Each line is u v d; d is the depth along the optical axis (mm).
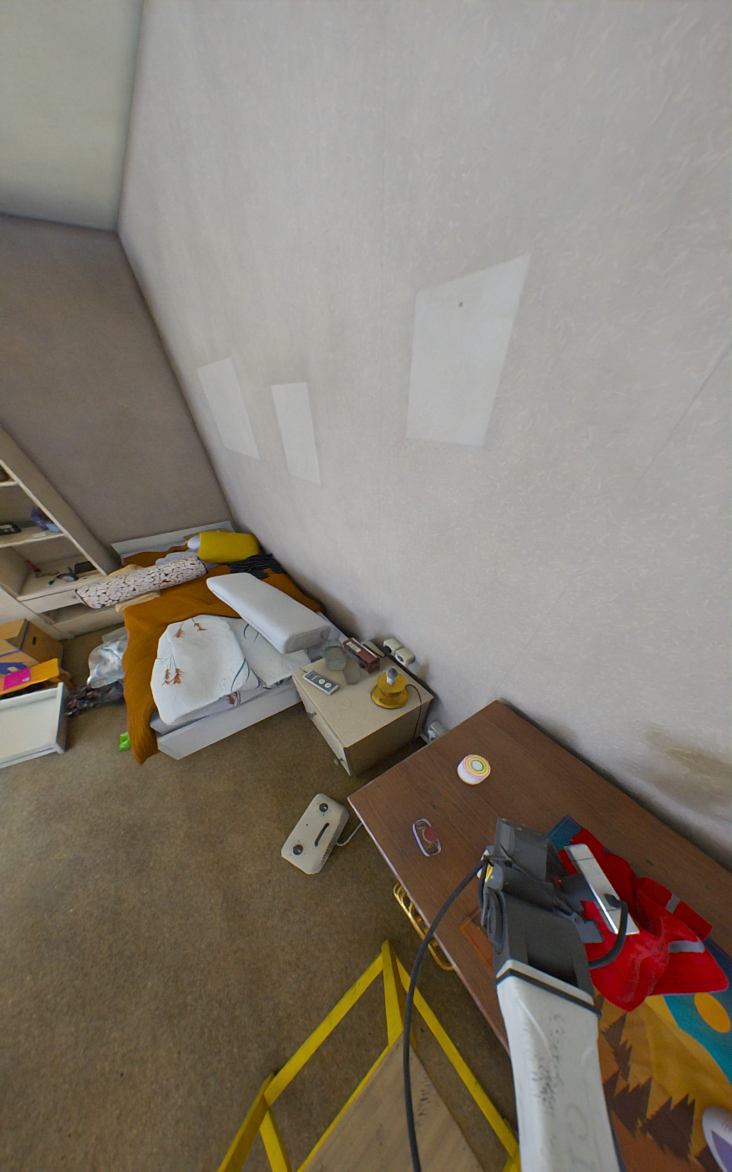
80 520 2180
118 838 1174
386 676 1071
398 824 582
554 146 308
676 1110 345
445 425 562
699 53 232
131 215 1274
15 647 1645
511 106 318
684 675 444
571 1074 218
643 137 267
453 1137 337
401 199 441
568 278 345
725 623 380
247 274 825
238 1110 719
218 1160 672
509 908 310
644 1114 344
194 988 870
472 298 430
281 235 660
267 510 1765
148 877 1075
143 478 2244
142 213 1177
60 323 1621
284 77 491
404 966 892
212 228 853
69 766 1413
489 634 742
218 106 628
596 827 569
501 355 435
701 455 329
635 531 408
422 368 544
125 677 1354
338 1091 735
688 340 300
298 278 681
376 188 461
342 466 906
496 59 311
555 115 299
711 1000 406
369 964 897
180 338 1531
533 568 558
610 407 369
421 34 345
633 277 308
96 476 2100
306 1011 831
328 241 573
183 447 2248
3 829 1210
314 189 544
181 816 1230
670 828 564
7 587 1792
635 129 268
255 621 1401
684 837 576
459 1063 701
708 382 302
